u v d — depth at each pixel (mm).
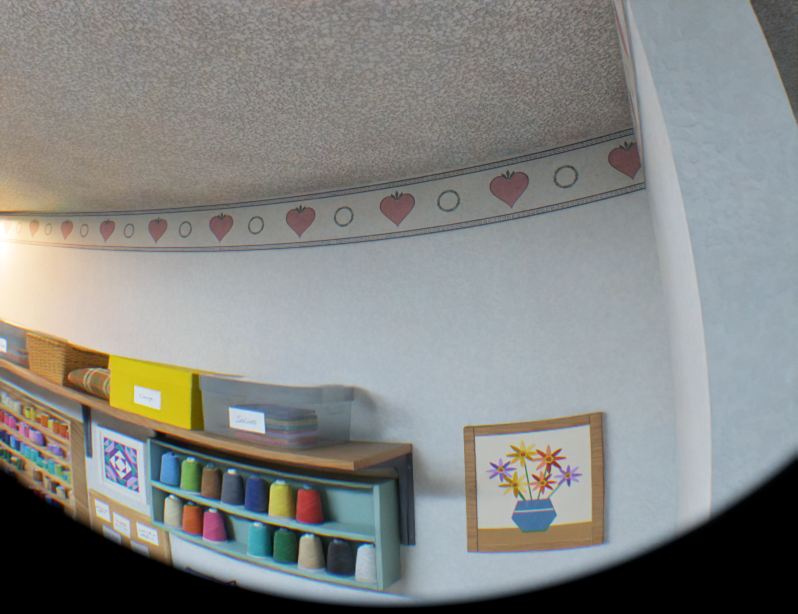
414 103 918
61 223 1584
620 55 823
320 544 671
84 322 1297
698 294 282
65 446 1018
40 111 963
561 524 585
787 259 263
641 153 852
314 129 992
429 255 1067
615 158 1018
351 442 832
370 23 735
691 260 309
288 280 1157
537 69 844
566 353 829
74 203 1512
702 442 253
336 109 929
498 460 726
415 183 1179
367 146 1057
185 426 795
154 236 1388
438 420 835
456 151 1091
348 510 745
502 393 827
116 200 1429
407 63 817
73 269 1441
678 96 370
